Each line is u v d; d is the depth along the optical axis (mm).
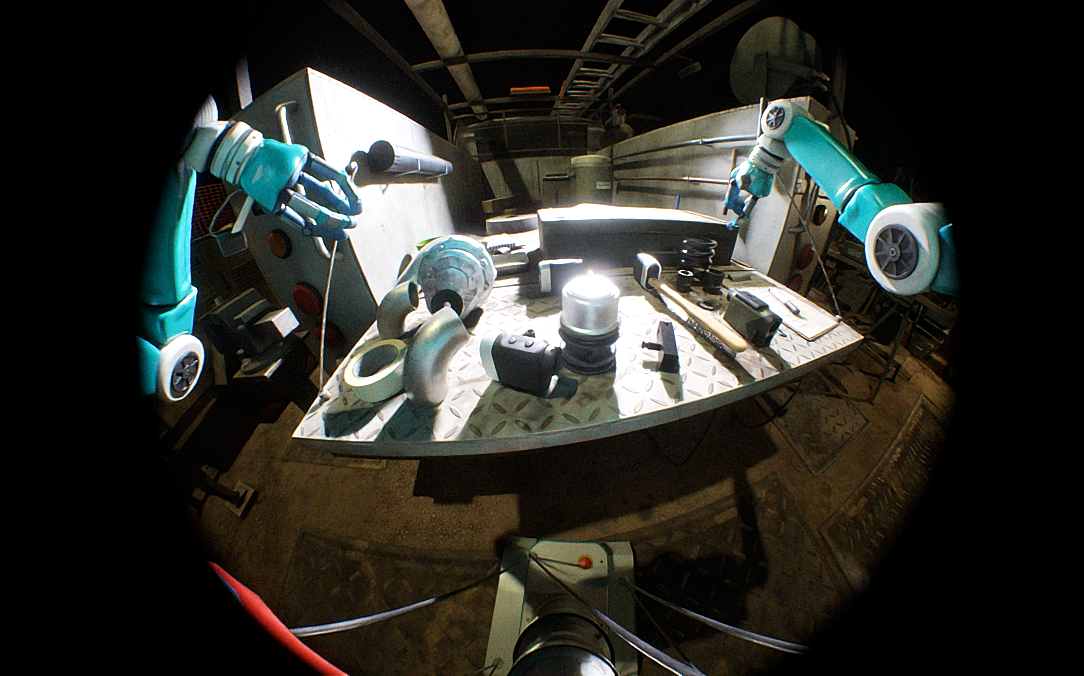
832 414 884
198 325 628
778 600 333
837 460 669
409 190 677
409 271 415
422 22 551
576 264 495
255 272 1091
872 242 114
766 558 475
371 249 484
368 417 257
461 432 246
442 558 618
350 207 209
